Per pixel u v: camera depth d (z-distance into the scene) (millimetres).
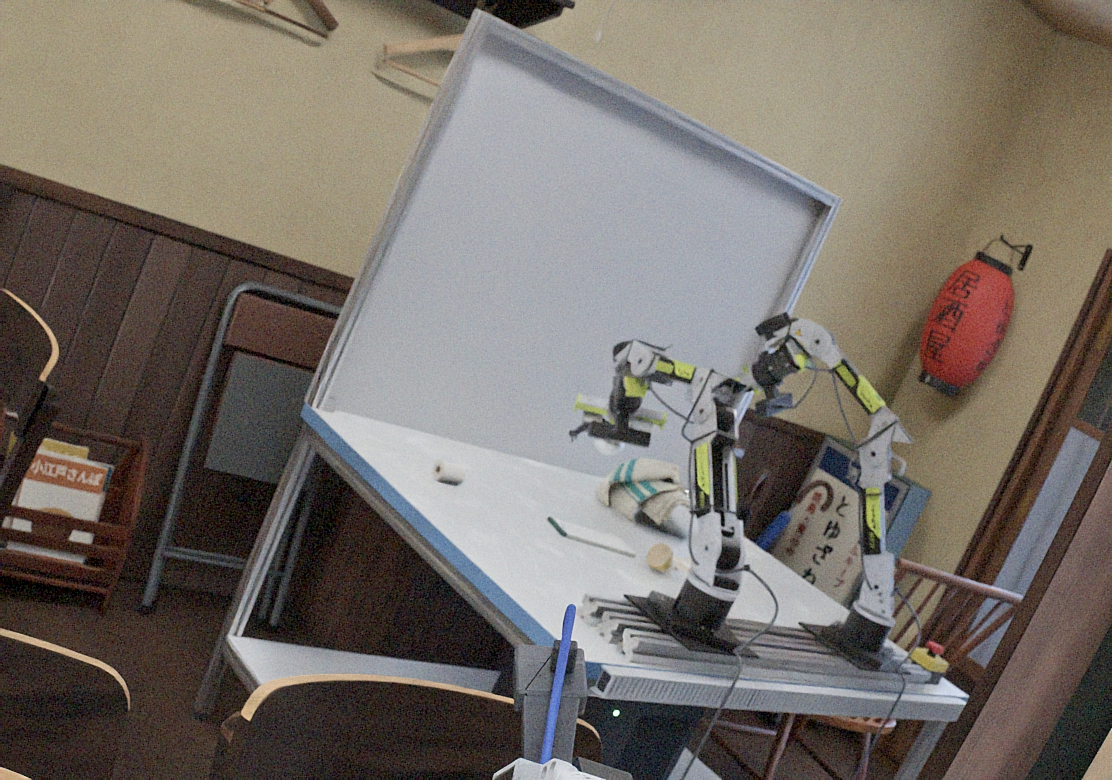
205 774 2760
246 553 3683
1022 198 4825
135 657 3107
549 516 2831
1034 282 4720
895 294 4839
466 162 2869
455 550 2403
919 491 4544
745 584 3042
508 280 3049
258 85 3185
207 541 3596
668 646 2255
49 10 2812
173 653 3223
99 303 3162
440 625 3583
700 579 2372
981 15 4554
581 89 2960
